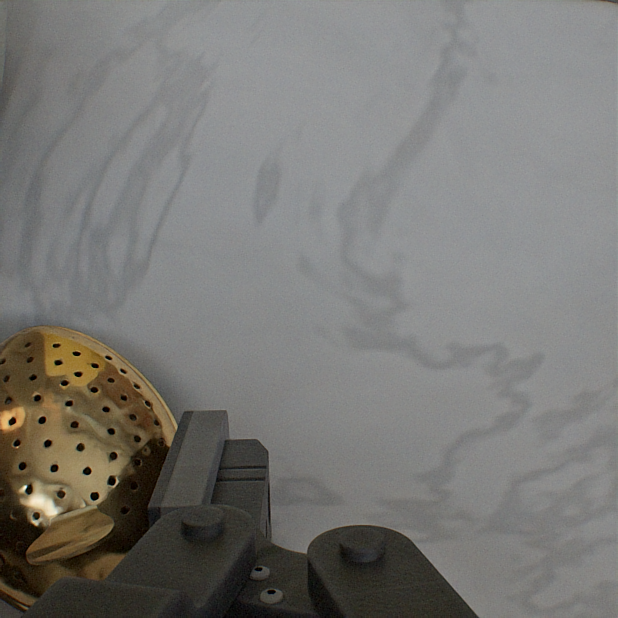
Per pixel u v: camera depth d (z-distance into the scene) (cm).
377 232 18.9
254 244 18.7
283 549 11.5
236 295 18.3
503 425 17.4
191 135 19.7
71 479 14.4
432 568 10.0
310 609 10.2
